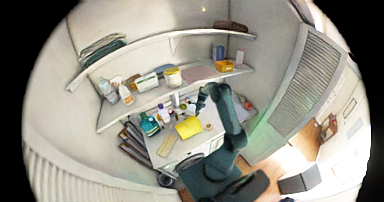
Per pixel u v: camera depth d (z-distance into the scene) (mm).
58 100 177
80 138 330
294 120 639
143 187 571
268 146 1065
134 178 762
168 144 948
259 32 543
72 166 147
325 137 1367
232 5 479
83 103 416
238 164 1645
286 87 574
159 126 1024
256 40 634
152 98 631
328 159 845
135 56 650
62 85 196
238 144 413
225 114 427
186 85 689
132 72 745
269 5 230
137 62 702
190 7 466
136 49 606
